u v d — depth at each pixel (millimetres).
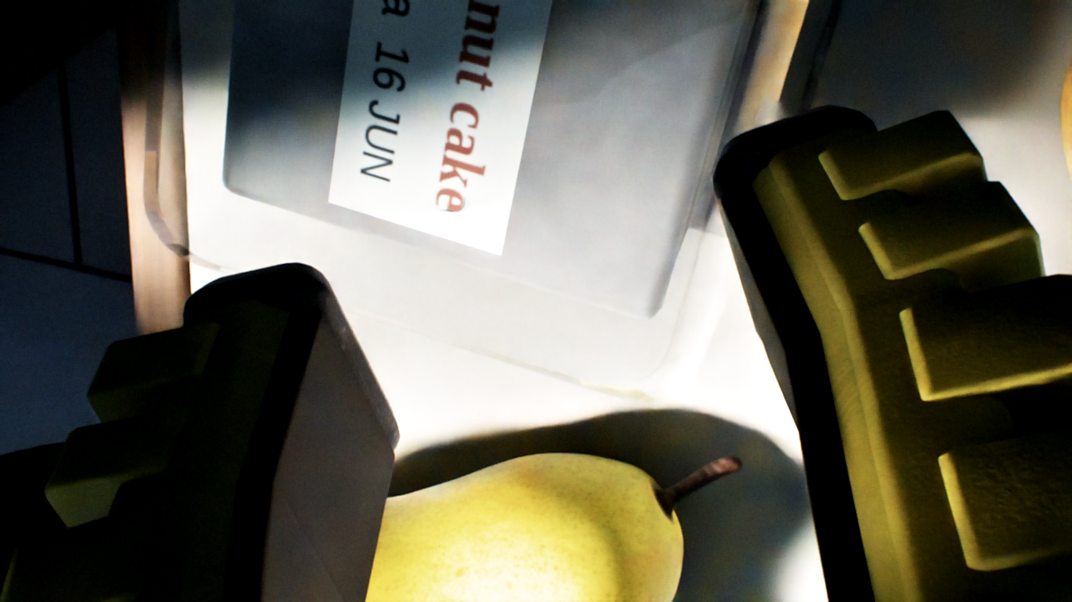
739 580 279
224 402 125
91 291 1505
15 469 1379
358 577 131
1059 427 102
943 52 222
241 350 130
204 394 127
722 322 254
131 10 255
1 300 1541
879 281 111
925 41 222
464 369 272
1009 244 110
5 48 324
